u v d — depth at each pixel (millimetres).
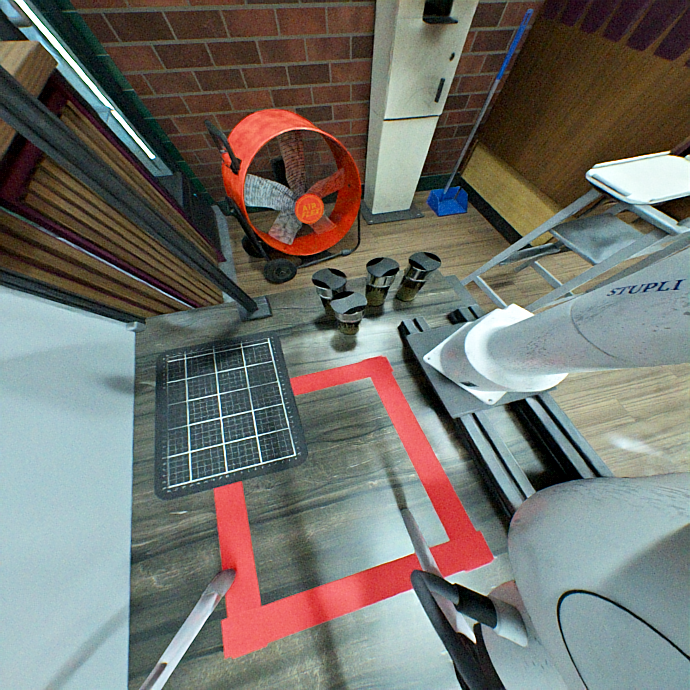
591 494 52
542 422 275
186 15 785
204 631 219
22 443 200
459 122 1332
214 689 204
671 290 94
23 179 439
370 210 1605
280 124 711
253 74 957
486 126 1356
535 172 1193
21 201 415
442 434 303
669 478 61
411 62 867
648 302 102
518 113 1171
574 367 157
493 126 1316
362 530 256
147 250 701
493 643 85
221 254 1345
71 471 224
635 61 779
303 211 992
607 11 793
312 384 330
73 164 133
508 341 195
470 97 1220
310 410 314
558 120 1029
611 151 907
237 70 936
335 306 262
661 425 1000
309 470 281
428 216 1624
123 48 822
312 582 236
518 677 75
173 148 1145
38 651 167
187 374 332
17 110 110
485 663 95
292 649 215
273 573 239
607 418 1010
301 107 1100
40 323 247
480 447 261
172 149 1148
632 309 108
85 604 198
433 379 291
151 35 808
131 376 327
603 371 1110
